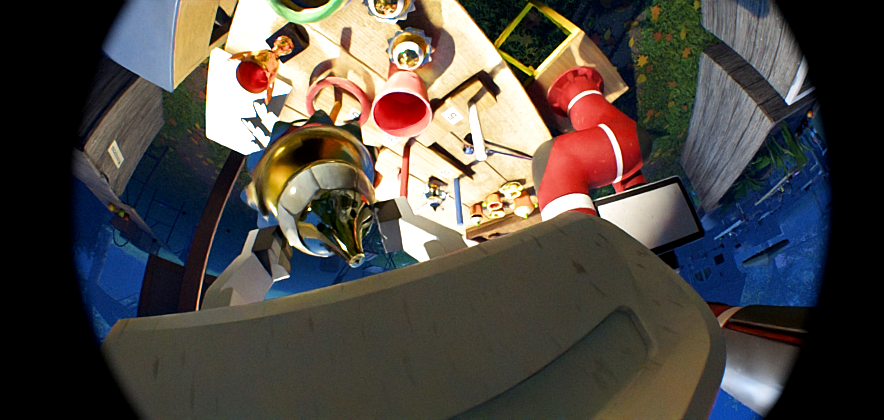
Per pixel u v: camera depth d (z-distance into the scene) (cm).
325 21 26.9
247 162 7.4
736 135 72.1
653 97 116.2
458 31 31.8
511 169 67.7
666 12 62.1
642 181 40.5
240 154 68.8
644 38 80.5
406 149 52.4
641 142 35.3
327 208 7.4
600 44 90.4
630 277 5.1
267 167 8.1
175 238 324.6
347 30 29.2
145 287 28.3
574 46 48.7
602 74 55.6
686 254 545.1
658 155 173.4
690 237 31.1
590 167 39.2
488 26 88.5
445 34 32.2
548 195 40.2
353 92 37.0
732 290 490.0
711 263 609.6
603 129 39.0
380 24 29.4
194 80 75.4
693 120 121.6
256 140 44.7
